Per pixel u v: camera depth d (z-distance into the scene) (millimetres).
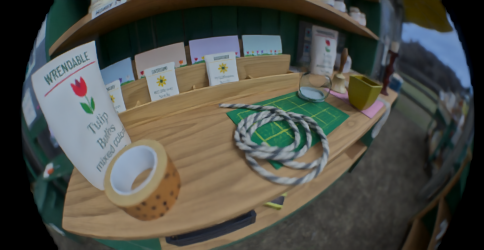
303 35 586
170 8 285
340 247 532
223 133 267
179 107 316
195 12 361
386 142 1268
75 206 76
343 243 549
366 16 520
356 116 312
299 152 205
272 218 523
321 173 700
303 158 214
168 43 381
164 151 161
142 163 179
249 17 447
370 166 1032
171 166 160
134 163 168
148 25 311
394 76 1509
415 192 578
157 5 217
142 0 148
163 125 287
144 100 309
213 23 411
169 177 145
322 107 341
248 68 402
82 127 99
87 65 109
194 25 387
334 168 716
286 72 471
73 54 73
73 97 82
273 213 543
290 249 603
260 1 334
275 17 484
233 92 363
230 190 173
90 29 121
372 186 852
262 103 354
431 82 991
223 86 341
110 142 157
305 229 702
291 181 172
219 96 351
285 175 190
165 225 123
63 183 260
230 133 267
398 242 313
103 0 93
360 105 317
